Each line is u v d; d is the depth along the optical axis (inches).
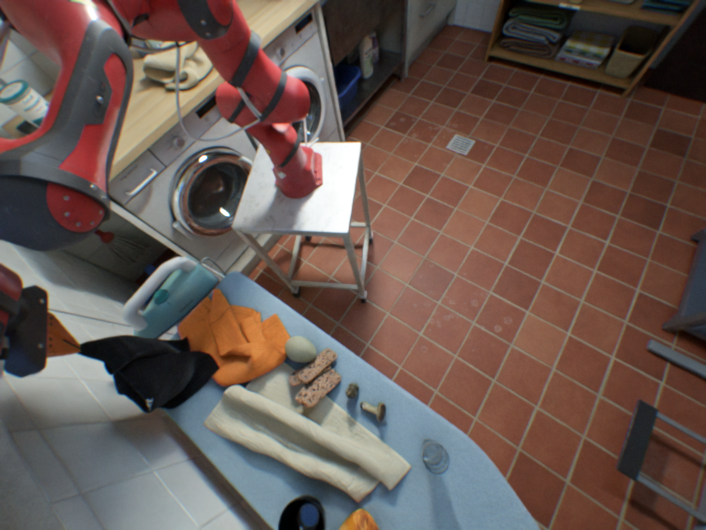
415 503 22.37
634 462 43.11
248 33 23.22
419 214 73.36
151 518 19.31
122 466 21.52
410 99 91.43
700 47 69.51
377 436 24.57
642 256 61.89
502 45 89.54
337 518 22.60
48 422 20.66
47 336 14.94
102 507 17.79
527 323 59.21
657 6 65.52
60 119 10.60
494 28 85.00
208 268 34.69
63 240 10.92
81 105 11.07
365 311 64.64
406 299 64.57
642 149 72.89
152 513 19.69
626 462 43.24
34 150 9.76
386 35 88.47
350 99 82.74
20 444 17.92
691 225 63.20
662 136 73.71
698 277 54.92
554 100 83.56
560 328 58.07
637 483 46.75
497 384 55.30
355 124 90.07
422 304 63.64
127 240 65.86
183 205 48.71
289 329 29.50
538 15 79.32
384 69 87.00
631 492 46.43
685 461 47.08
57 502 16.36
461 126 83.93
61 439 20.13
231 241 64.88
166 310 30.39
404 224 72.70
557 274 62.55
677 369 52.53
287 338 28.98
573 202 69.19
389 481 22.44
